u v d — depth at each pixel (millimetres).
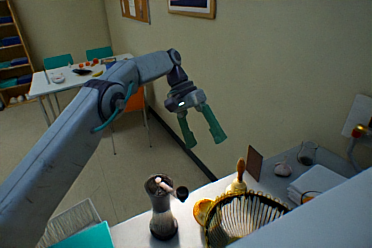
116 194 1906
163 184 566
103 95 340
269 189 751
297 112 976
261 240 215
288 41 925
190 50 1668
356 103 742
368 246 201
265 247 209
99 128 336
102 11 3997
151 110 3009
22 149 2633
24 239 268
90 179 2092
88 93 341
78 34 4003
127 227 686
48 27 3777
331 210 234
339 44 757
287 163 843
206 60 1510
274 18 956
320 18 790
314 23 813
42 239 1491
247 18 1091
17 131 3012
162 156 2265
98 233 674
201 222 648
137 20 2529
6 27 3542
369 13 664
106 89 343
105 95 339
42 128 3011
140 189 1926
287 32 919
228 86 1368
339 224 220
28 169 277
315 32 818
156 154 2302
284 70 979
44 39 3829
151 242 638
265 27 1010
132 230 676
